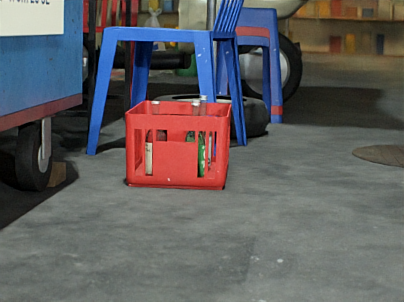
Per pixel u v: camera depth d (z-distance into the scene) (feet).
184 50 14.629
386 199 6.994
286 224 5.999
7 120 5.383
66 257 4.989
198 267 4.874
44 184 6.999
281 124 12.338
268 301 4.280
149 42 10.081
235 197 6.926
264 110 10.850
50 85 6.304
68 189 7.057
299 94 18.233
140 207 6.444
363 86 21.794
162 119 7.121
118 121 12.147
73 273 4.670
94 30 9.586
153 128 7.140
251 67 14.689
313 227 5.926
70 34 6.783
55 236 5.476
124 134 10.718
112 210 6.309
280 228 5.874
